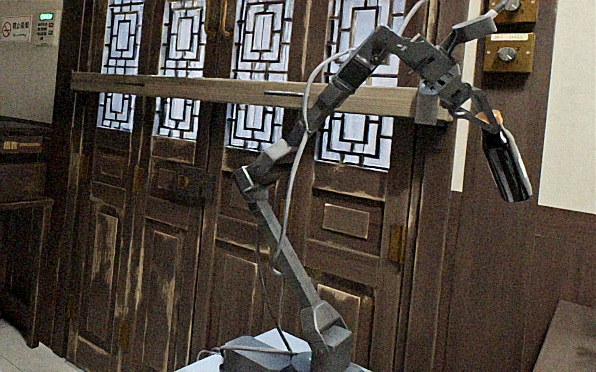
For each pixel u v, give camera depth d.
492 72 1.173
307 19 1.481
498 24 1.169
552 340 0.838
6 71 2.574
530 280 1.107
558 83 1.094
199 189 1.686
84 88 2.021
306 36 1.481
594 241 1.040
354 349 1.348
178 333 1.733
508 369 1.122
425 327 1.227
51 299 2.220
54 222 2.236
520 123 1.132
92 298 2.046
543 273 1.093
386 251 1.299
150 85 1.781
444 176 1.218
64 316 2.137
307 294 0.877
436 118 1.160
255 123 6.029
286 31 5.825
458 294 1.194
